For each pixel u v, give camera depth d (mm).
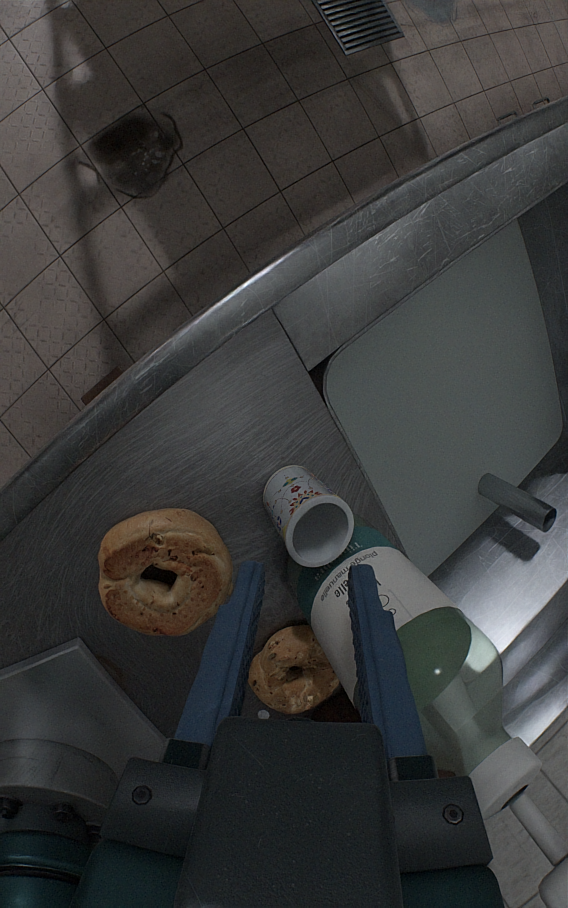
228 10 760
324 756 55
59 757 254
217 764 54
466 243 254
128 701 280
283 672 301
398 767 77
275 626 309
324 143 983
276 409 250
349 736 58
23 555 226
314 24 836
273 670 294
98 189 854
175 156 885
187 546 228
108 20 682
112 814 59
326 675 311
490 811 115
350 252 232
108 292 952
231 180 951
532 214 446
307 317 237
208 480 251
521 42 1004
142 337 1020
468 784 63
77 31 669
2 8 566
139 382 211
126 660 276
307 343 243
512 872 320
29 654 248
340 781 50
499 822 382
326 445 270
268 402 247
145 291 983
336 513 239
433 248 248
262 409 247
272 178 981
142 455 232
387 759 82
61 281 902
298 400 253
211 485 253
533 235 469
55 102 730
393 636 125
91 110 770
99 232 893
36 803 227
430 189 225
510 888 306
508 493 549
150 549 223
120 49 727
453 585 595
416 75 971
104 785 267
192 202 941
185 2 719
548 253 465
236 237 1009
